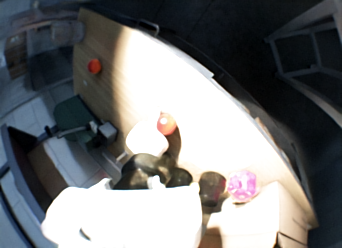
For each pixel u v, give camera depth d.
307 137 0.790
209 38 0.879
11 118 0.376
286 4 0.380
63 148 0.584
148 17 0.980
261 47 0.712
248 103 0.837
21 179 0.187
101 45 0.330
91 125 0.539
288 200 0.234
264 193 0.280
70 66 0.972
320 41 0.361
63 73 0.876
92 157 0.671
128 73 0.339
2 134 0.177
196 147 0.359
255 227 0.212
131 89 0.366
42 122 0.561
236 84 0.815
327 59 0.388
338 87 0.400
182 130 0.351
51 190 0.405
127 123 0.468
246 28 0.690
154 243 0.069
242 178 0.295
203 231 0.692
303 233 0.163
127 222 0.090
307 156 0.849
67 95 0.794
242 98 0.843
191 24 0.871
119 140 0.581
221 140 0.305
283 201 0.219
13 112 0.402
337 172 0.490
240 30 0.723
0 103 0.292
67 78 0.824
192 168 0.418
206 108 0.282
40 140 0.473
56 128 0.578
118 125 0.512
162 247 0.070
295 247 0.108
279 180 0.267
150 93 0.338
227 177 0.361
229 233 0.265
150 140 0.312
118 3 0.979
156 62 0.280
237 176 0.311
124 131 0.511
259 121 0.783
